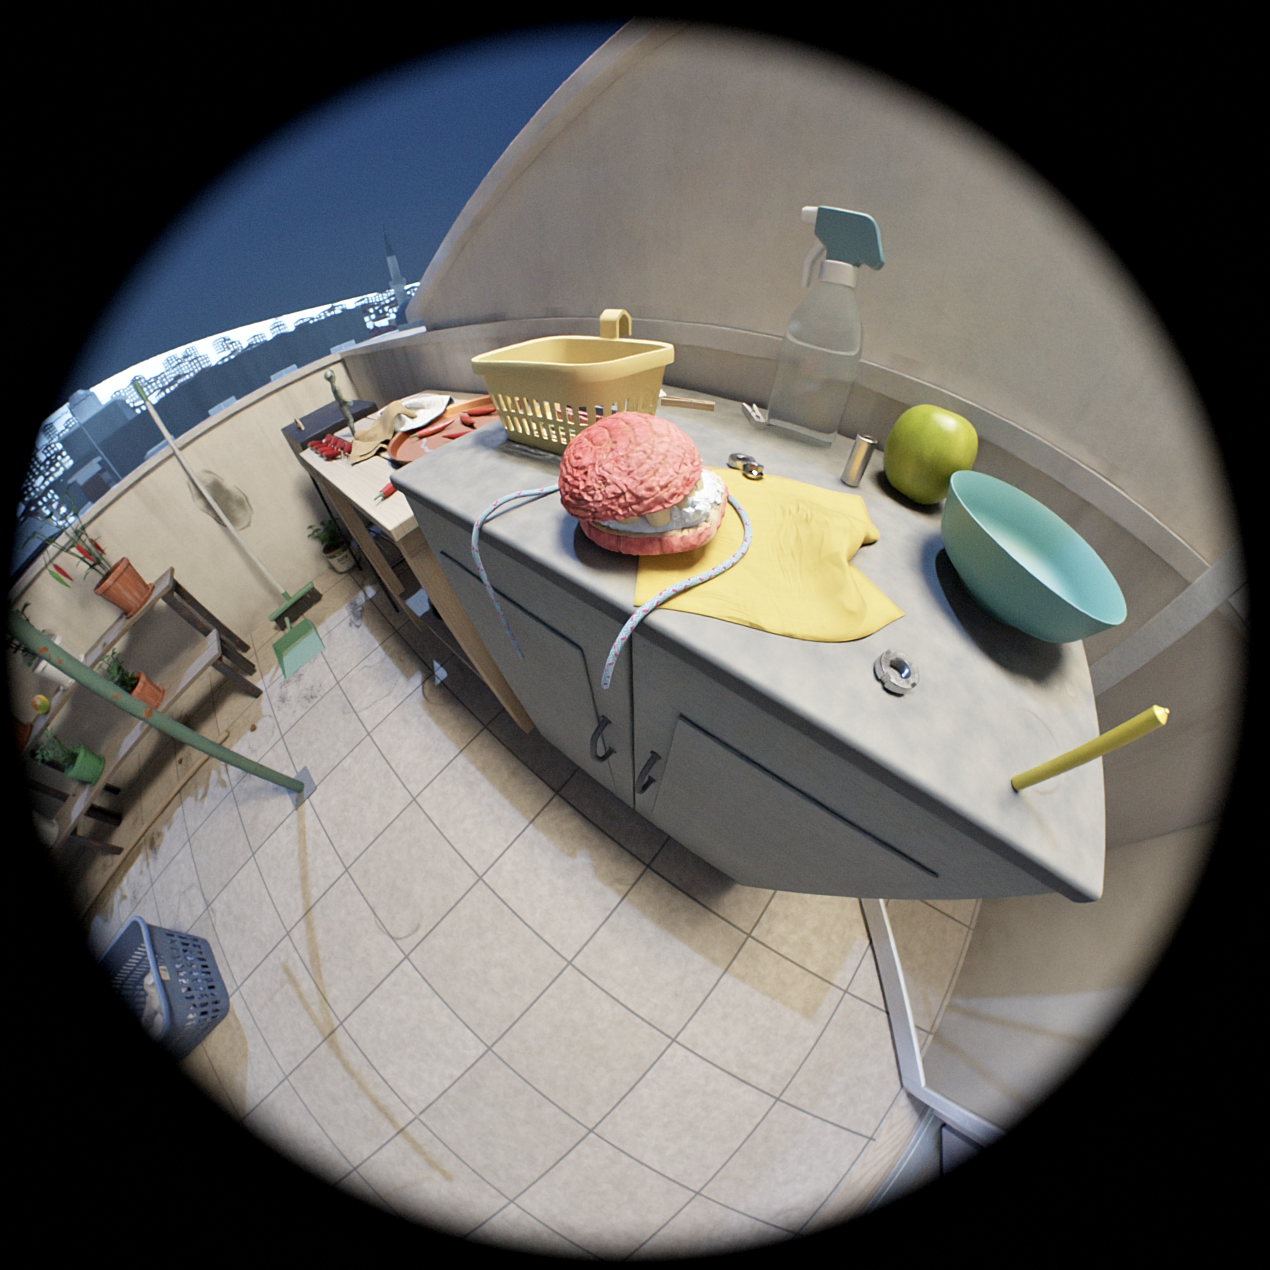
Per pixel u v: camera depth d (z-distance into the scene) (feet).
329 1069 1.373
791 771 0.730
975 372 0.785
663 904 2.548
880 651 0.607
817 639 0.621
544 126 0.735
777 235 0.857
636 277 1.291
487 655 2.425
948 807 0.433
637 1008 2.028
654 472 0.586
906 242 0.630
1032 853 0.349
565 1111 1.468
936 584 0.719
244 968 1.738
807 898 2.481
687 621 0.659
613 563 0.758
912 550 0.796
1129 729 0.225
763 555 0.762
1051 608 0.443
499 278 1.650
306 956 1.991
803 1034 1.775
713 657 0.616
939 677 0.565
